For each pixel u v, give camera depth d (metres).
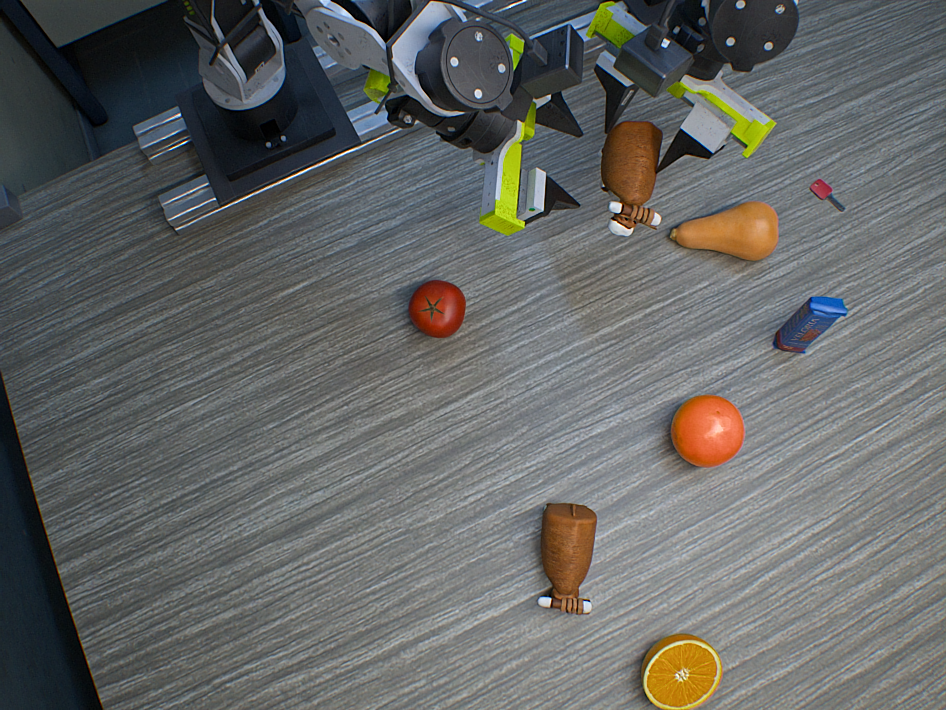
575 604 0.693
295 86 0.866
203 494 0.775
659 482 0.769
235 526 0.763
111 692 0.712
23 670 0.933
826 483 0.764
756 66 0.937
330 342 0.826
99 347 0.831
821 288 0.835
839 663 0.706
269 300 0.844
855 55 0.942
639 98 0.923
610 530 0.754
